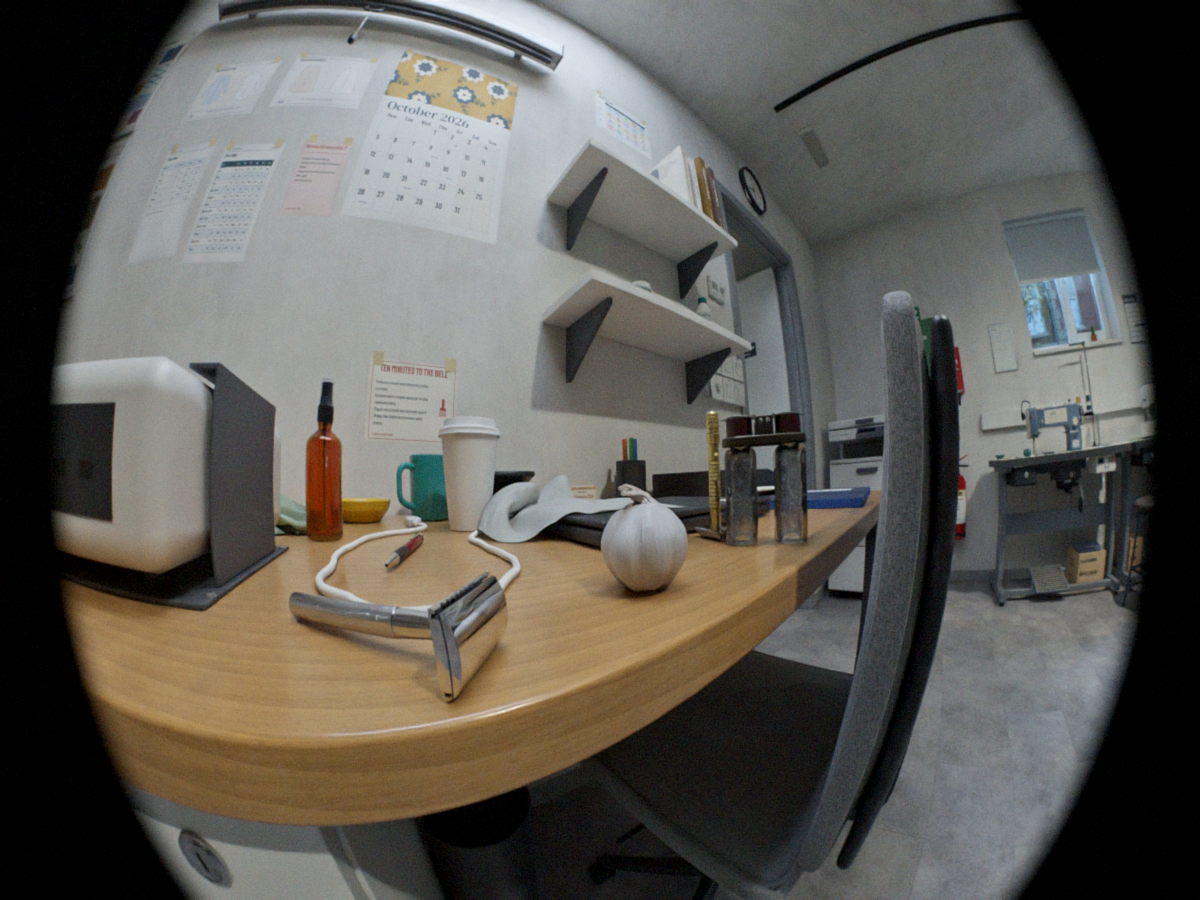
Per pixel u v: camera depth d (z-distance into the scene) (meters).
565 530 0.361
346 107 0.503
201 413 0.089
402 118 0.608
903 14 0.465
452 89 0.690
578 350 0.839
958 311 1.508
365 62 0.510
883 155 1.381
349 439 0.565
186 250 0.271
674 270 1.205
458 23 0.610
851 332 2.356
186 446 0.075
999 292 1.155
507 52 0.801
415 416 0.654
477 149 0.747
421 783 0.063
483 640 0.096
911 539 0.150
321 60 0.418
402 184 0.626
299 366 0.497
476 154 0.746
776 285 2.142
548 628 0.138
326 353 0.535
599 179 0.780
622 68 1.161
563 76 0.946
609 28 1.051
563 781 0.781
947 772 0.399
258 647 0.071
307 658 0.079
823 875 0.360
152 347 0.231
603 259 0.996
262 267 0.425
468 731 0.073
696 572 0.217
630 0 0.903
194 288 0.305
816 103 1.243
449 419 0.429
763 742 0.367
